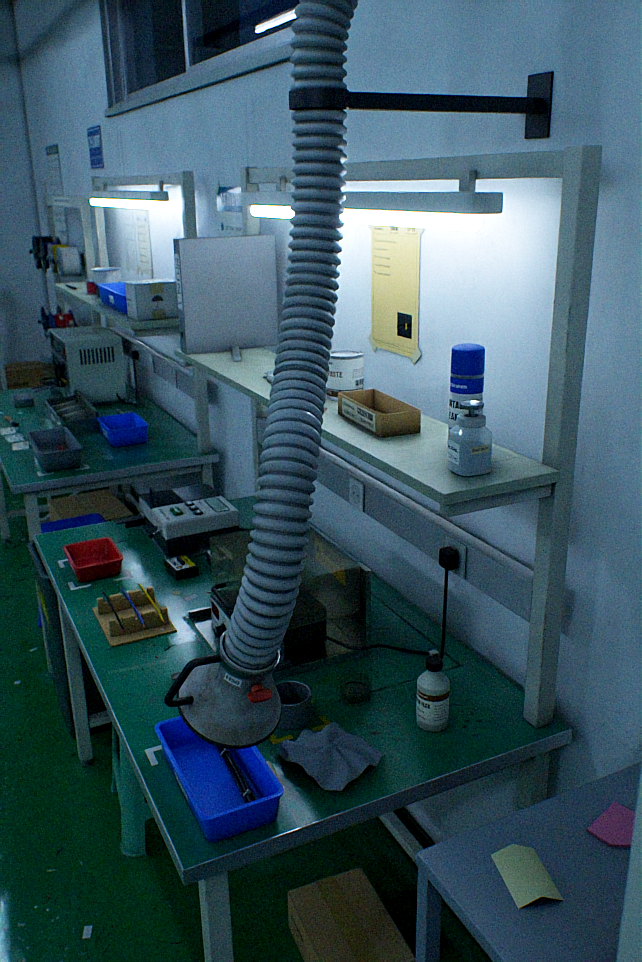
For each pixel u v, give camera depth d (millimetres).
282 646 1815
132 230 3921
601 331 1385
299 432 1195
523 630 1707
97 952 2066
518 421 1614
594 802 1212
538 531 1471
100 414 3794
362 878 2118
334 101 1223
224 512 2352
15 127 6036
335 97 1222
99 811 2532
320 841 2402
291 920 2087
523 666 1727
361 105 1277
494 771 1561
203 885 1336
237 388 2057
